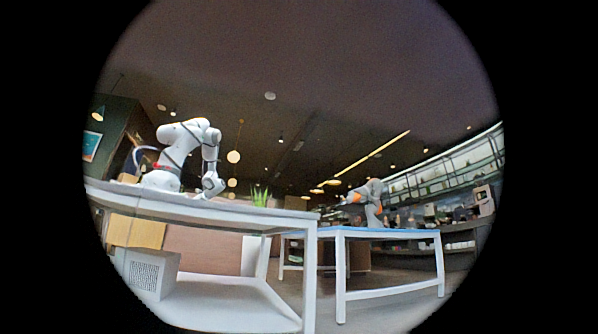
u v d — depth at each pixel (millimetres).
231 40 130
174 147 859
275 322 711
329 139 4573
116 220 2472
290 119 3925
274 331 630
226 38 129
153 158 4715
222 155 5784
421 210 7030
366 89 167
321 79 160
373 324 1141
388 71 147
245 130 4409
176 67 152
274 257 6859
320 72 154
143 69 2789
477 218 2697
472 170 3769
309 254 762
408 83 156
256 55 142
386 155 5179
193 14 111
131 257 736
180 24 117
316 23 117
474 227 2679
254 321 701
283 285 2420
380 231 1558
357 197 2453
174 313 627
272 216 780
